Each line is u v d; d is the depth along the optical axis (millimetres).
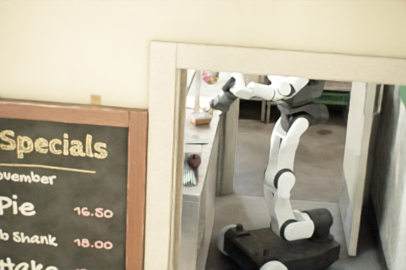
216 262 5473
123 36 2114
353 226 5568
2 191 2263
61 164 2223
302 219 5376
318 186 6755
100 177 2226
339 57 2070
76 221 2273
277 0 2053
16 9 2114
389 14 2041
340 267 5498
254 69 2097
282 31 2076
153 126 2167
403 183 4957
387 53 2072
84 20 2109
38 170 2234
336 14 2052
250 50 2083
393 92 5634
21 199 2266
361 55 2071
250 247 5267
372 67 2071
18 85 2178
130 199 2221
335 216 6236
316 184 6792
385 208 5589
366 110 5309
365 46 2071
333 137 7881
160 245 2274
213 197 5500
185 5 2076
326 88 8006
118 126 2176
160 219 2249
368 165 6342
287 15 2063
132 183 2206
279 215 5257
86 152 2207
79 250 2300
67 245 2298
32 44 2140
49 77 2164
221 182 6485
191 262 4316
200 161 4498
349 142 6052
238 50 2085
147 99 2161
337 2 2042
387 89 5930
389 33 2056
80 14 2105
